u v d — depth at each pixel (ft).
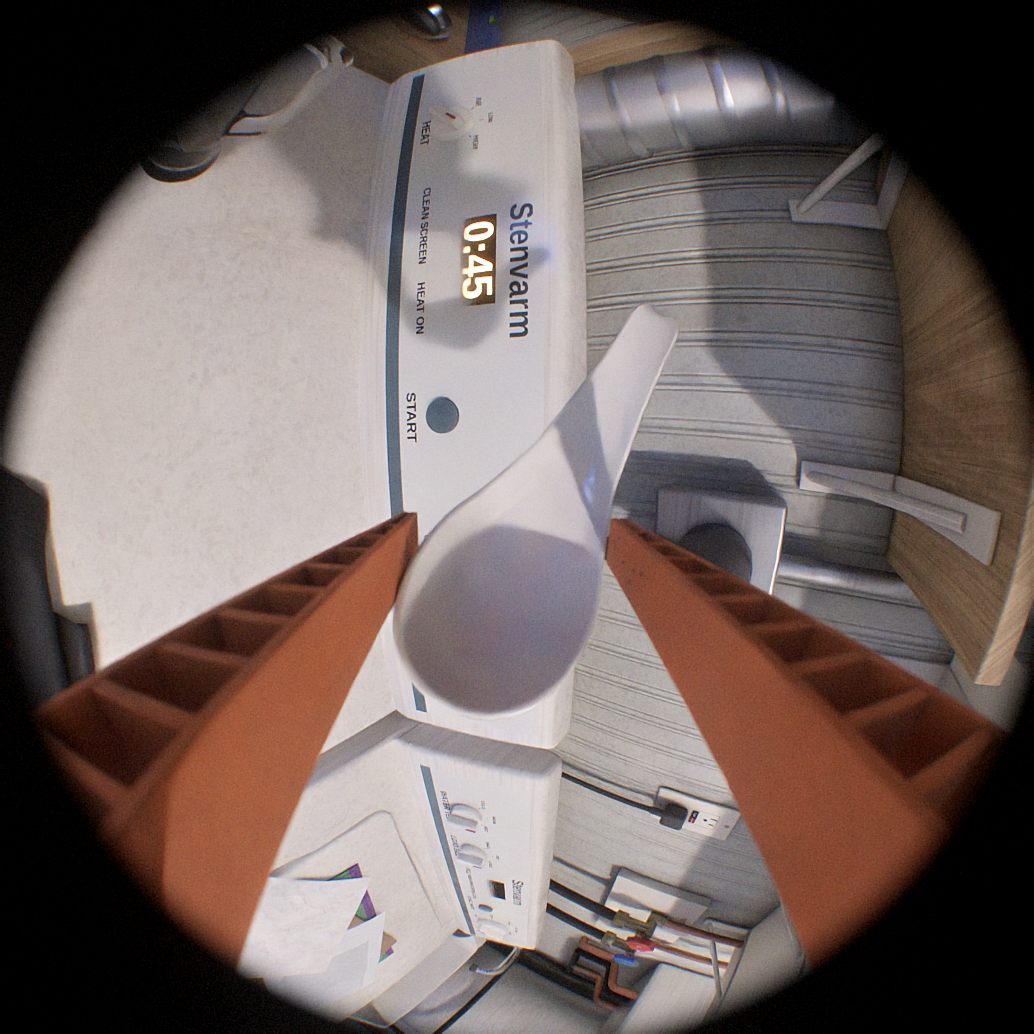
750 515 0.886
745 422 0.966
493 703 0.239
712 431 1.029
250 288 0.648
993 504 0.283
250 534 0.780
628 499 1.231
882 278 0.611
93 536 0.459
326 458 0.925
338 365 0.898
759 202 0.745
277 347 0.749
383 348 0.896
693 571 0.224
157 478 0.574
